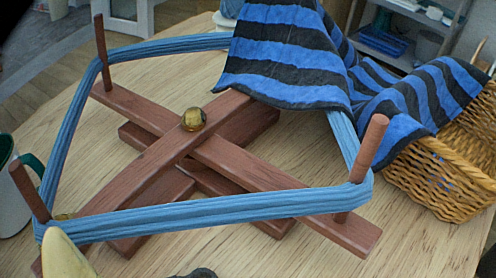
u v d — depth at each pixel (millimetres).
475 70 453
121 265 307
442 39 1815
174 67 475
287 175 334
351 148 295
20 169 153
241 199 244
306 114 465
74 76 1487
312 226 322
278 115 436
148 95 431
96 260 302
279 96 355
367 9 1961
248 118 413
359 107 410
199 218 239
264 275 337
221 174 362
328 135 452
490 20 1633
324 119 467
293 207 259
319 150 434
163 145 305
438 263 387
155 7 2052
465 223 427
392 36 1828
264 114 423
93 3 1682
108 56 316
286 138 433
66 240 140
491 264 1228
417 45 1814
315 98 328
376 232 323
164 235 333
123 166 363
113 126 390
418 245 393
